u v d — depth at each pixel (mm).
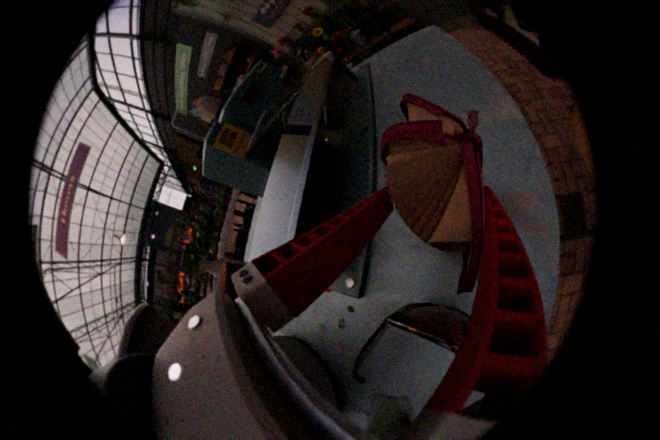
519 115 57
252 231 607
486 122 100
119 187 3712
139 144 4353
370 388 111
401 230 175
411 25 681
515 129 66
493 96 85
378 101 264
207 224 5766
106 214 2964
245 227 2570
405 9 698
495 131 91
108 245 3077
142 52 830
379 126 247
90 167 1718
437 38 150
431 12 566
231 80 2236
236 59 1789
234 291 291
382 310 157
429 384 68
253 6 886
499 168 89
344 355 164
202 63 1724
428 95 175
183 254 378
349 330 178
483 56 447
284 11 1032
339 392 134
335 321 201
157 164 6487
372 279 184
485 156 104
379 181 221
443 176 71
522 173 64
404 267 157
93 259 1967
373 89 284
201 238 5444
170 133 4060
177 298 10803
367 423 74
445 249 119
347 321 187
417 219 80
